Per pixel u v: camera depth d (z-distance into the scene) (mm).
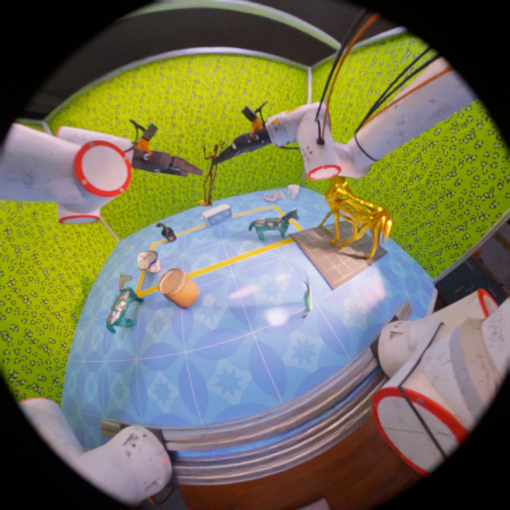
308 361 204
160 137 397
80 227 321
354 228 320
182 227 637
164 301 326
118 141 89
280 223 426
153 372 180
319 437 70
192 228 611
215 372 200
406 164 224
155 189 606
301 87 344
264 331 263
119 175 84
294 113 142
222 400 157
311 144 162
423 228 258
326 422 96
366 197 513
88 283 347
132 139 319
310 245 445
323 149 155
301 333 250
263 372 199
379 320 225
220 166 688
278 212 646
